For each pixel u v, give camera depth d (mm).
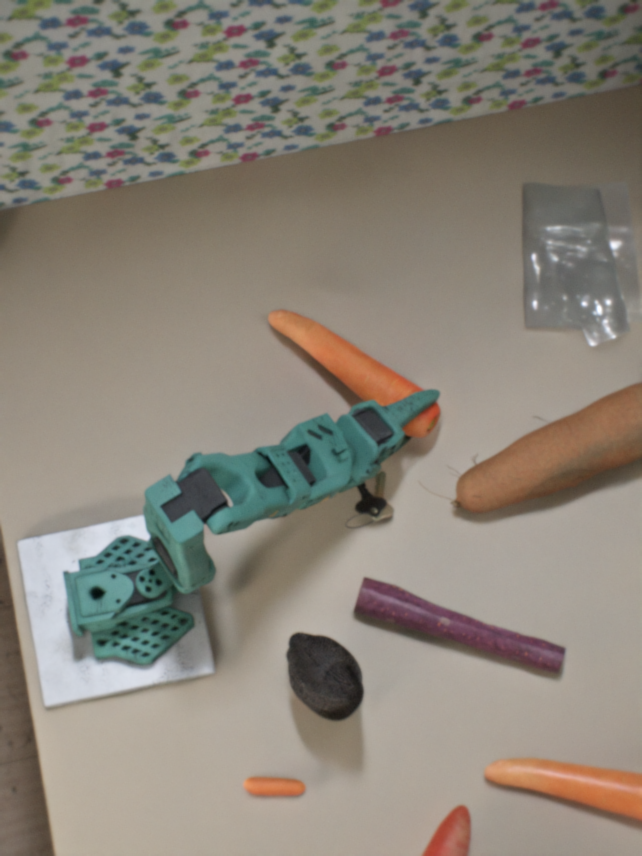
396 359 1667
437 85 1641
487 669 1597
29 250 1697
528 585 1615
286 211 1704
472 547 1624
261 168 1715
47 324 1679
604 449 1583
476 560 1621
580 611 1608
